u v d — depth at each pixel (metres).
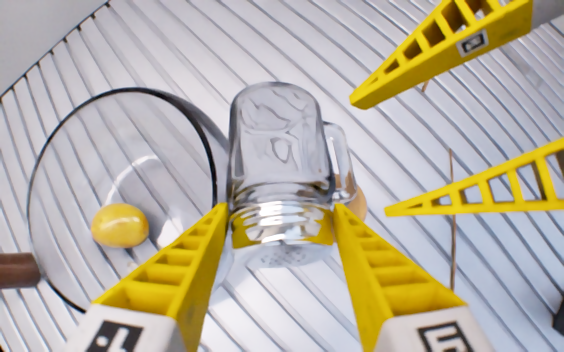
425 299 0.078
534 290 0.320
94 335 0.054
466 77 0.403
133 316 0.063
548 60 0.420
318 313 0.321
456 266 0.337
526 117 0.386
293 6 0.438
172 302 0.071
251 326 0.317
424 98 0.405
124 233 0.301
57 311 0.314
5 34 0.350
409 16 0.438
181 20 0.436
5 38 0.354
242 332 0.315
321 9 0.445
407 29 0.426
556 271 0.319
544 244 0.331
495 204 0.077
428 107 0.388
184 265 0.097
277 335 0.314
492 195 0.086
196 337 0.080
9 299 0.316
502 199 0.351
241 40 0.420
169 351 0.058
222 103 0.405
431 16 0.092
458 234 0.352
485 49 0.092
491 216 0.345
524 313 0.313
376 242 0.107
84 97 0.402
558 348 0.288
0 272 0.259
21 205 0.356
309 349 0.309
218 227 0.121
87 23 0.449
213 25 0.445
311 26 0.440
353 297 0.099
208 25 0.430
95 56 0.438
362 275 0.090
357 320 0.091
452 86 0.398
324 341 0.322
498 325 0.304
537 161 0.067
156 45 0.423
